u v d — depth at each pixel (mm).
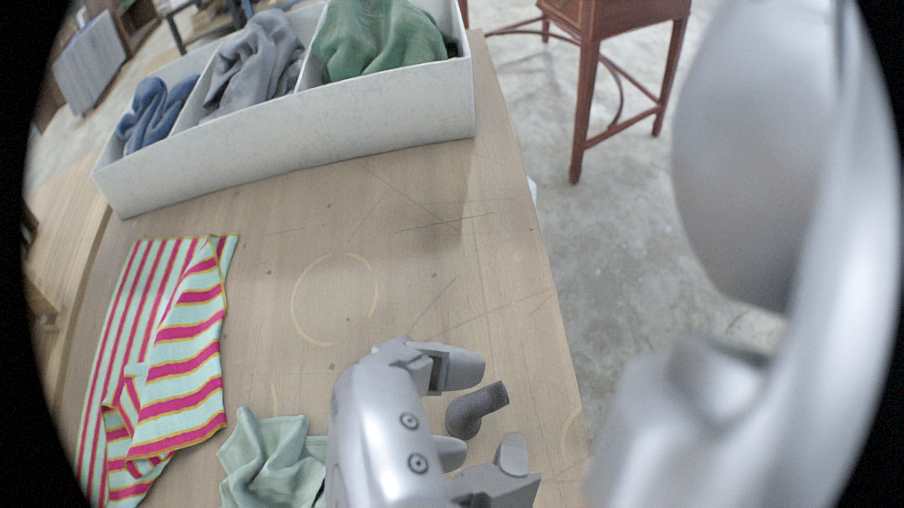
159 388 328
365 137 507
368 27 508
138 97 472
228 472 307
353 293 417
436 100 482
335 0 488
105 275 460
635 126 1690
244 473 267
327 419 342
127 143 483
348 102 465
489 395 310
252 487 277
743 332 1109
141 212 521
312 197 499
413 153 526
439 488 128
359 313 403
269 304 415
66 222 557
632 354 1134
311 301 414
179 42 2536
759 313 1135
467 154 516
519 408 338
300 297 418
